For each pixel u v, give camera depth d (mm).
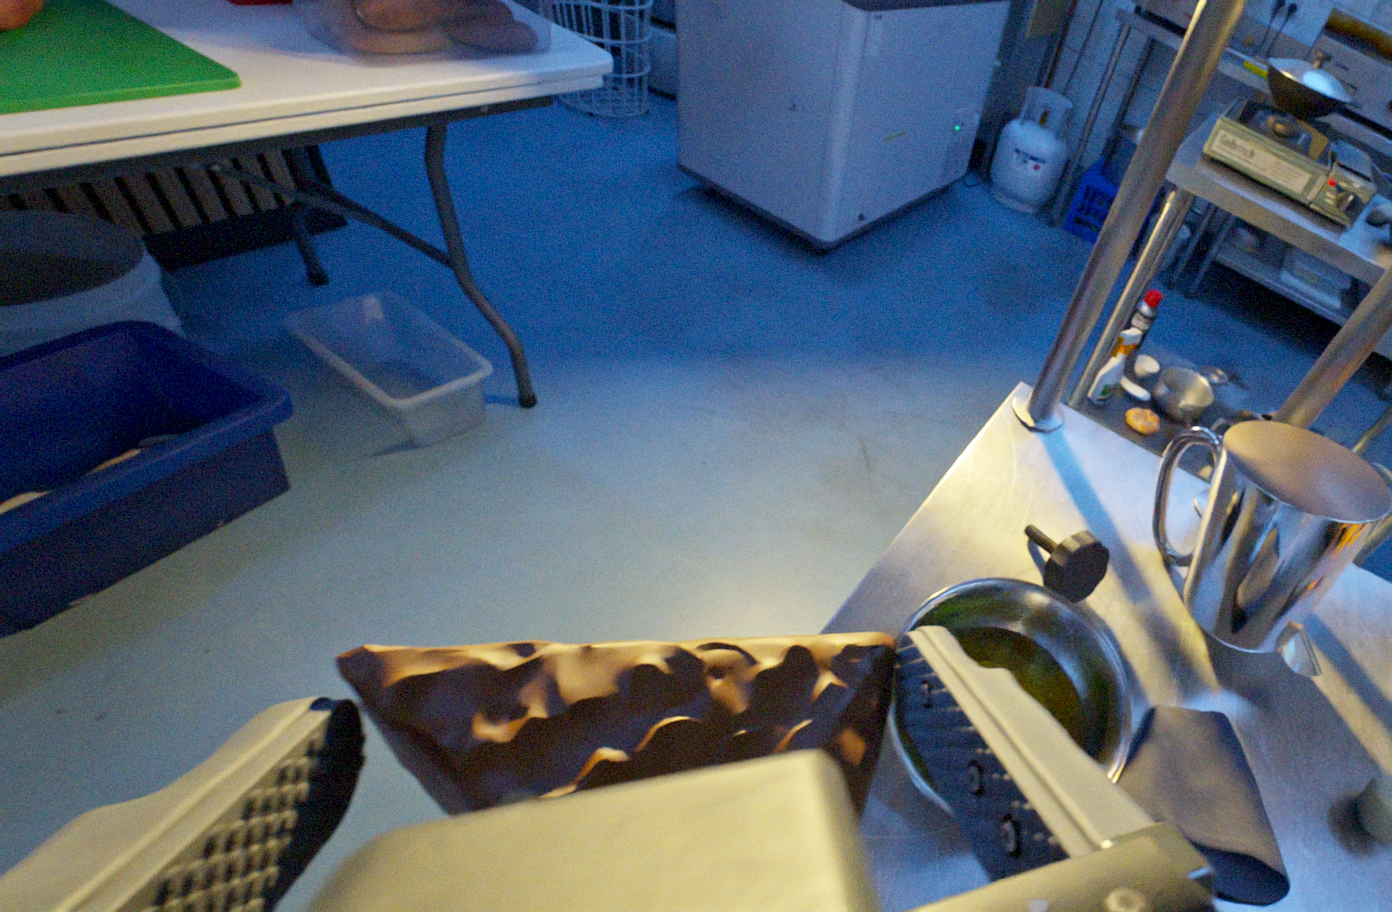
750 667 151
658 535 1326
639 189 2133
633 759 129
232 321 1341
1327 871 377
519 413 1414
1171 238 1855
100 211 1255
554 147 2138
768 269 2065
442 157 1120
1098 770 113
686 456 1480
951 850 321
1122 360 1675
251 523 1100
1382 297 421
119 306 1070
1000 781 115
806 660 156
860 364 1897
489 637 1100
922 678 156
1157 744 379
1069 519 504
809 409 1706
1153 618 464
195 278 1380
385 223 1265
